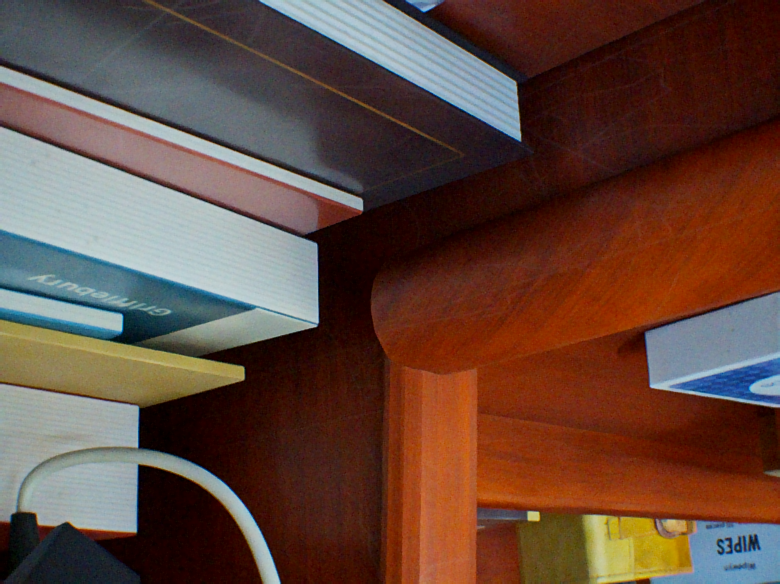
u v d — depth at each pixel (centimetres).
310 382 32.3
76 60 21.4
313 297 29.7
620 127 25.8
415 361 28.9
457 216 29.2
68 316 26.6
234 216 27.9
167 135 24.2
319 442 31.5
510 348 27.2
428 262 28.1
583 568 67.8
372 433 30.0
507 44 26.1
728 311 33.5
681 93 24.7
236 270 27.6
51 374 29.8
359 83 22.9
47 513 30.5
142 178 25.7
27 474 30.4
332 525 30.5
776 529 89.9
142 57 21.4
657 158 24.9
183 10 19.9
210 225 27.2
